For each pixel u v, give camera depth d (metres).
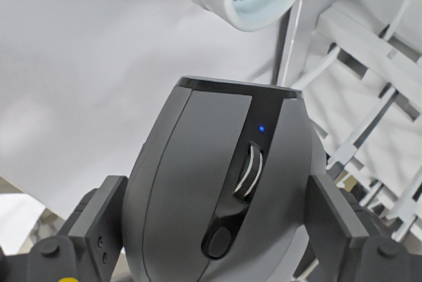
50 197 0.179
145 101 0.183
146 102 0.185
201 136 0.091
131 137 0.200
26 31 0.097
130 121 0.187
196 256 0.083
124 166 0.220
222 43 0.197
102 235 0.078
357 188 0.629
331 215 0.079
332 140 0.330
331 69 0.255
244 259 0.090
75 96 0.139
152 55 0.158
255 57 0.246
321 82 0.280
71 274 0.056
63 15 0.104
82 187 0.198
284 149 0.104
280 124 0.106
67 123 0.147
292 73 0.276
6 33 0.092
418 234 0.291
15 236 0.452
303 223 0.106
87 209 0.081
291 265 0.105
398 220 0.168
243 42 0.215
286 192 0.100
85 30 0.117
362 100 0.247
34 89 0.118
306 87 0.306
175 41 0.163
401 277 0.051
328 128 0.322
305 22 0.215
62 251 0.063
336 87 0.266
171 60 0.173
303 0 0.188
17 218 0.426
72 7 0.105
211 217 0.087
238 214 0.090
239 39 0.208
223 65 0.219
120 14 0.124
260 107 0.103
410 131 0.218
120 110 0.172
